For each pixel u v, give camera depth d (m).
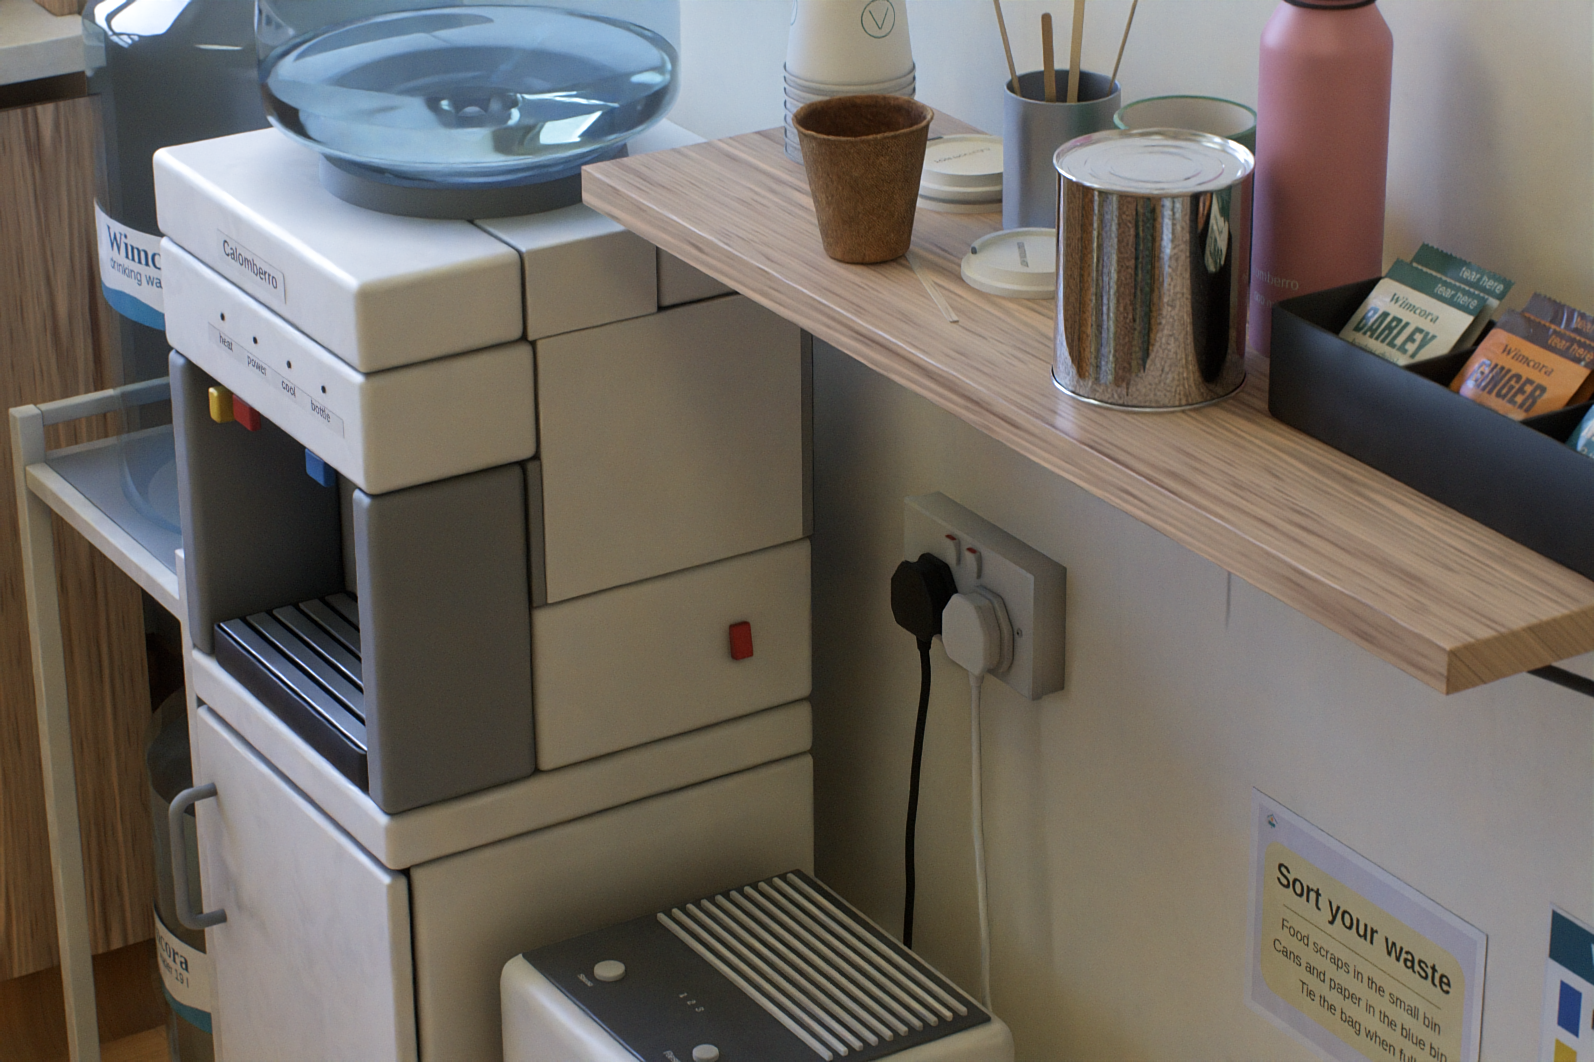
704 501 2.601
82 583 3.273
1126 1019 2.564
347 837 2.631
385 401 2.447
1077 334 2.059
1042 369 2.112
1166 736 2.452
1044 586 2.502
